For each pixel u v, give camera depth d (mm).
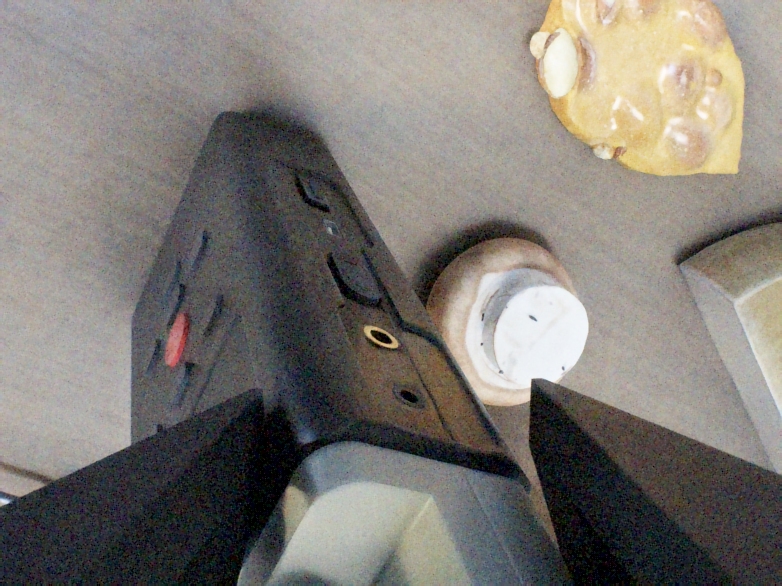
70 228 209
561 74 214
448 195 233
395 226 234
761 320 250
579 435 85
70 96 193
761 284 243
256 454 102
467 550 85
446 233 240
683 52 222
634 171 246
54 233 209
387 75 211
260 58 200
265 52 200
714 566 56
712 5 216
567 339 223
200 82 199
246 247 139
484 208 239
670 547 63
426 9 205
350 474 89
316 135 214
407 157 224
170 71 196
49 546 63
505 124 227
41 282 214
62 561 60
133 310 225
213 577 86
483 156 230
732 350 275
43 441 239
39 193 203
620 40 216
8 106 191
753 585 53
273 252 133
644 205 253
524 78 221
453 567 84
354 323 121
